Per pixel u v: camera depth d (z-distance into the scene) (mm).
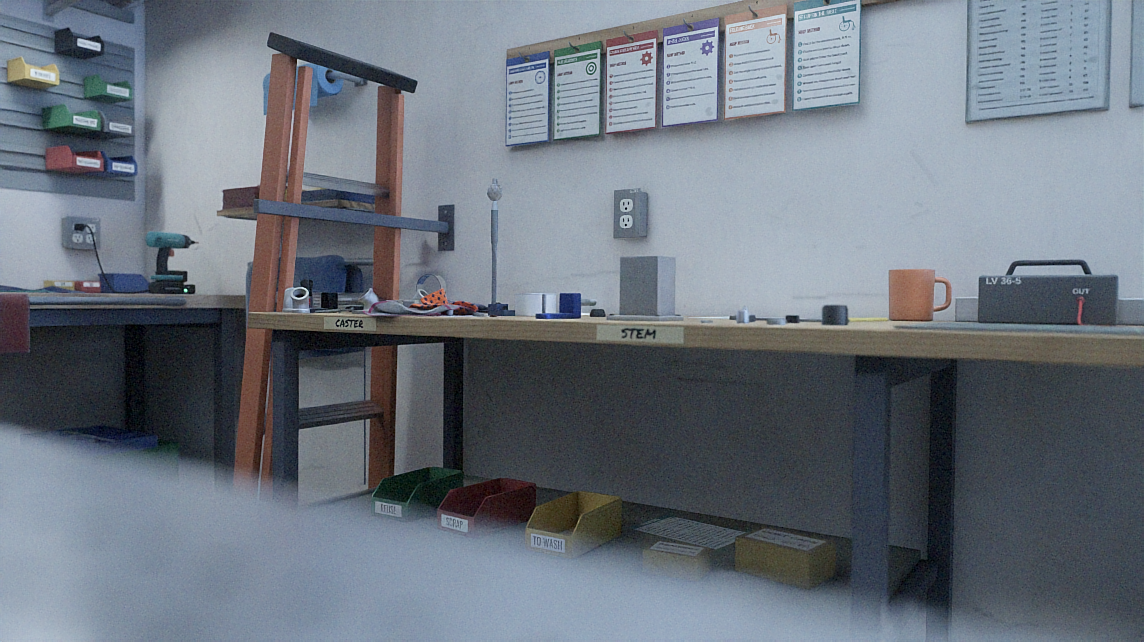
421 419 2389
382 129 2209
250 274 2651
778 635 129
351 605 140
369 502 1895
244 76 2836
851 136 1697
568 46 2066
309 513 200
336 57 1945
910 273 1504
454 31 2298
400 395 2435
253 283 1942
